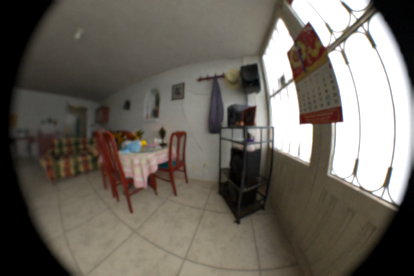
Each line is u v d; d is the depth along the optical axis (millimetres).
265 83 1151
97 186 754
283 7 315
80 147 1015
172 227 577
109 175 733
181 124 1528
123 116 1972
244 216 665
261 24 640
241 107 942
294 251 216
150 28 648
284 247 289
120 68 1178
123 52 858
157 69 1517
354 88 125
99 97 2084
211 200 1025
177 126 1545
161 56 1184
